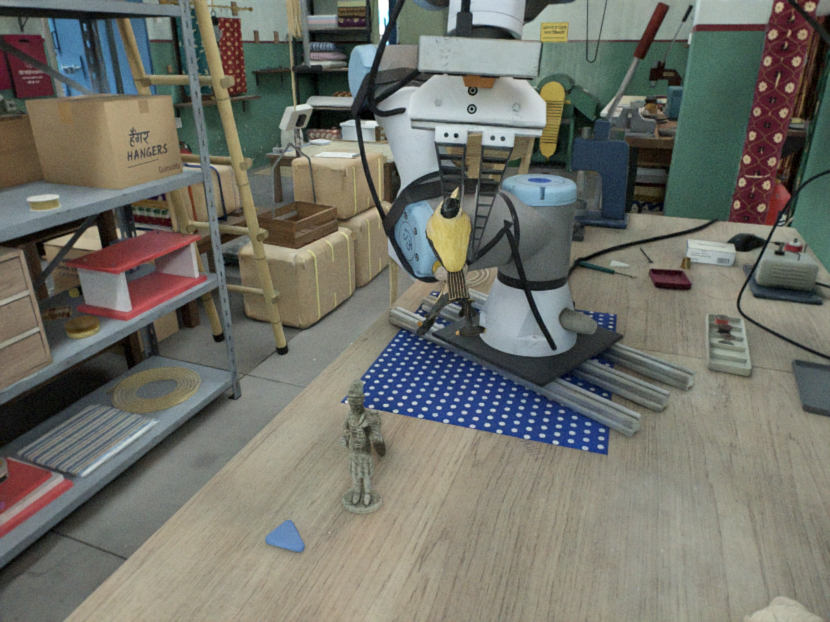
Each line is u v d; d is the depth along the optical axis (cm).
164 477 184.2
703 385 71.6
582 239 124.3
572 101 605.7
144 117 172.4
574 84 620.7
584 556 47.5
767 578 45.4
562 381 68.6
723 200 236.8
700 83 224.9
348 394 48.3
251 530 50.2
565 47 634.7
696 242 114.9
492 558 47.4
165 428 191.3
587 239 126.2
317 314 283.5
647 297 96.9
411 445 61.0
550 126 614.2
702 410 66.6
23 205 151.8
